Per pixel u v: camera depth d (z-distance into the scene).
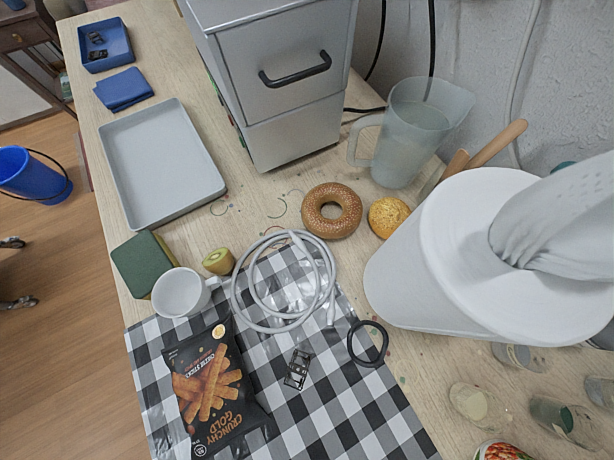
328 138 0.396
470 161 0.316
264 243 0.356
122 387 1.028
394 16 0.403
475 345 0.303
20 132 1.613
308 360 0.288
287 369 0.288
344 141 0.436
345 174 0.408
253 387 0.289
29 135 1.601
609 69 0.226
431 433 0.270
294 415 0.277
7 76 1.393
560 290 0.135
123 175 0.410
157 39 0.566
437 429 0.271
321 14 0.227
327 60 0.251
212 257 0.326
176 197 0.392
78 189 1.427
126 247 0.329
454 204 0.158
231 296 0.324
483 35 0.302
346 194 0.354
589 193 0.069
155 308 0.271
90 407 1.002
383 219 0.338
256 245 0.354
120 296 0.335
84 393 1.022
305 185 0.401
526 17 0.260
